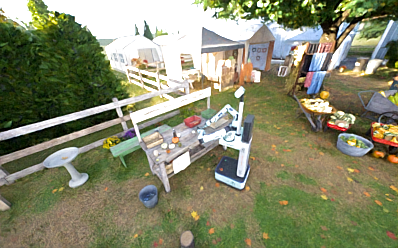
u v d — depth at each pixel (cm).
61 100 368.9
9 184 286.2
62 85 360.7
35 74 337.1
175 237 196.4
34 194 264.6
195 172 291.9
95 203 242.8
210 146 320.7
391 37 958.9
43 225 216.6
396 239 183.7
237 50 756.6
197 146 321.4
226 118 304.4
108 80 389.0
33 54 326.7
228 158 286.3
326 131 390.2
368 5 283.6
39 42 337.5
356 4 299.7
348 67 1083.7
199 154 300.0
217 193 249.8
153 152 223.1
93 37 397.4
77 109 387.0
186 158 237.9
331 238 188.1
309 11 500.0
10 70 307.0
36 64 335.5
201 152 305.0
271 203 230.8
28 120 336.9
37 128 283.4
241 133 226.8
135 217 222.1
